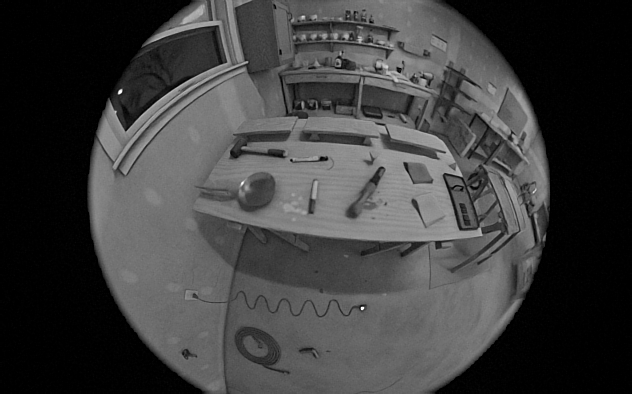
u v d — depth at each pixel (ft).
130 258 0.540
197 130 1.844
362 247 3.589
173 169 1.492
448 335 1.502
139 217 0.851
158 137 1.066
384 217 1.498
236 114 2.846
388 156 2.025
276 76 4.213
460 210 1.435
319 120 2.225
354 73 3.989
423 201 1.505
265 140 2.356
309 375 1.522
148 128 0.816
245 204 1.656
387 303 2.680
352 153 2.065
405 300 2.637
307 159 1.958
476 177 2.366
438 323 1.933
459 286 2.410
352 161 1.974
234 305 2.684
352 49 4.188
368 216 1.517
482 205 3.838
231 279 3.062
